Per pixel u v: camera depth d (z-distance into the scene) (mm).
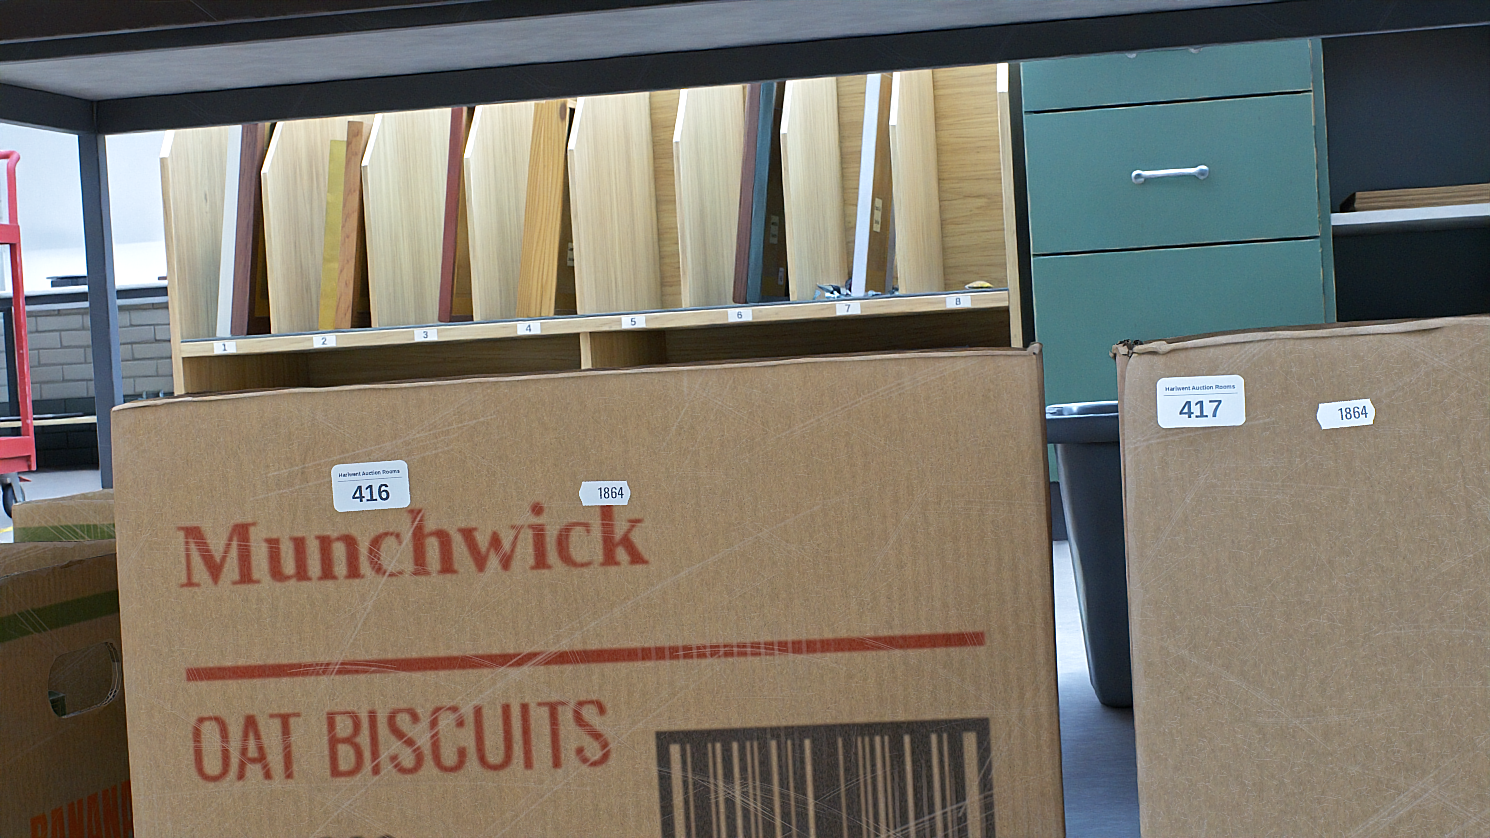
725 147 4488
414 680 1245
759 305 4077
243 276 4274
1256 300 3881
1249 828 1094
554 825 1242
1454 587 1097
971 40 2632
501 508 1236
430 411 1238
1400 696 1092
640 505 1227
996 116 4604
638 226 4570
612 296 4340
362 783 1251
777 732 1226
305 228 4396
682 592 1227
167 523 1259
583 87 2713
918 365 1210
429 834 1249
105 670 1747
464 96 2739
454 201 4197
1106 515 2202
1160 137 3898
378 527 1243
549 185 4177
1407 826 1080
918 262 4230
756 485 1220
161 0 2027
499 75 2731
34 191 10916
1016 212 4026
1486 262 4450
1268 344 1138
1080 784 1869
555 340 4781
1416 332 1125
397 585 1244
